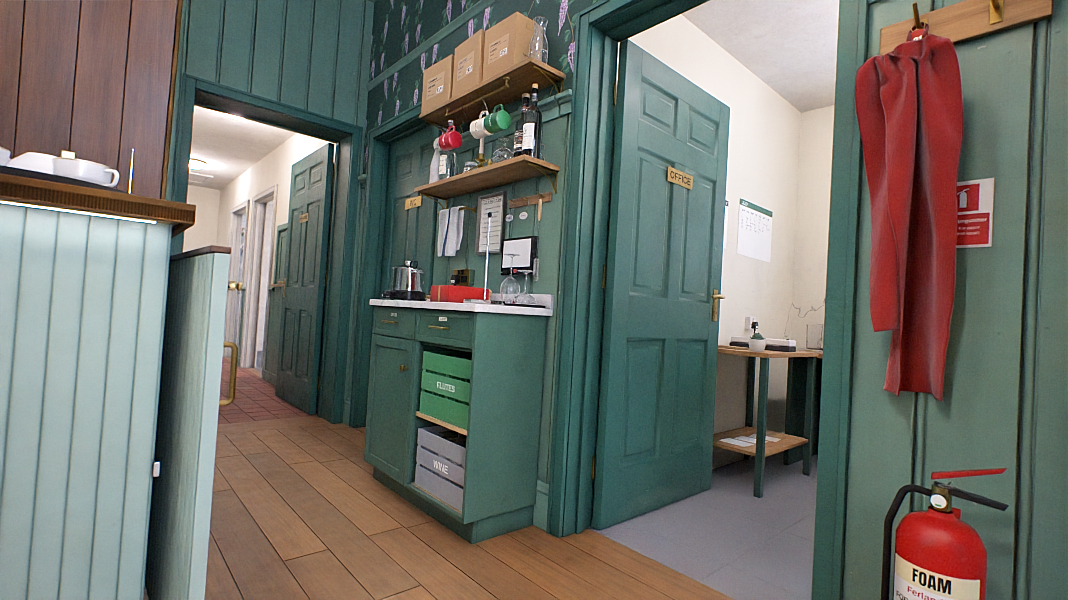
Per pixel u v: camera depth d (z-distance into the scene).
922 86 1.102
